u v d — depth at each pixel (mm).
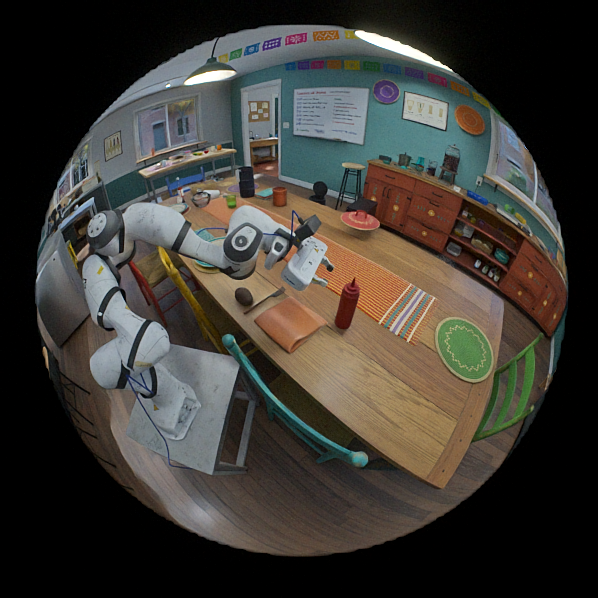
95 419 859
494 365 580
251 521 650
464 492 564
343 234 1171
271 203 1469
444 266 1005
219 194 1557
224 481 832
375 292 845
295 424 439
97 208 2742
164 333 463
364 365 620
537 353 1282
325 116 2805
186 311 1695
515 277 1658
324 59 2048
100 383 336
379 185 2482
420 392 547
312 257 601
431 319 749
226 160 4961
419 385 563
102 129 1942
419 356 637
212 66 675
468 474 703
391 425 484
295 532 607
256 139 4994
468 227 2067
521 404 376
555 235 982
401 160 2285
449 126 1698
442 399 522
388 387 566
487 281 1982
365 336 696
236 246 506
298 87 2726
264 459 958
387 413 509
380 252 1058
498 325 716
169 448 516
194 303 792
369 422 494
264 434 1066
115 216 398
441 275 948
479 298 838
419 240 2463
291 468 928
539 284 1370
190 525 484
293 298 811
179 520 486
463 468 765
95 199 2605
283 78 2747
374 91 2025
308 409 786
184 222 522
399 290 857
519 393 1045
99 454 611
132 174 3379
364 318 752
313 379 588
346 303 627
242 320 731
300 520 681
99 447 678
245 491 803
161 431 548
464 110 1360
